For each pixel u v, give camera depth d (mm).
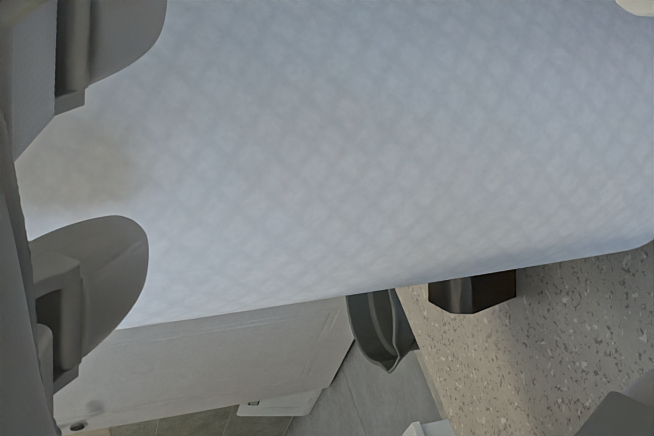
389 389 2801
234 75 230
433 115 251
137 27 151
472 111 255
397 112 246
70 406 2777
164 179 225
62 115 213
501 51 260
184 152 225
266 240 245
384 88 245
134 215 225
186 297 252
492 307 442
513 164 265
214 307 265
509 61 260
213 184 230
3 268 58
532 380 415
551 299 394
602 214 293
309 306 2706
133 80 220
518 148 264
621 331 350
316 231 250
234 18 235
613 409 92
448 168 257
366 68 243
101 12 140
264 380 3059
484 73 257
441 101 251
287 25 239
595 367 368
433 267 285
